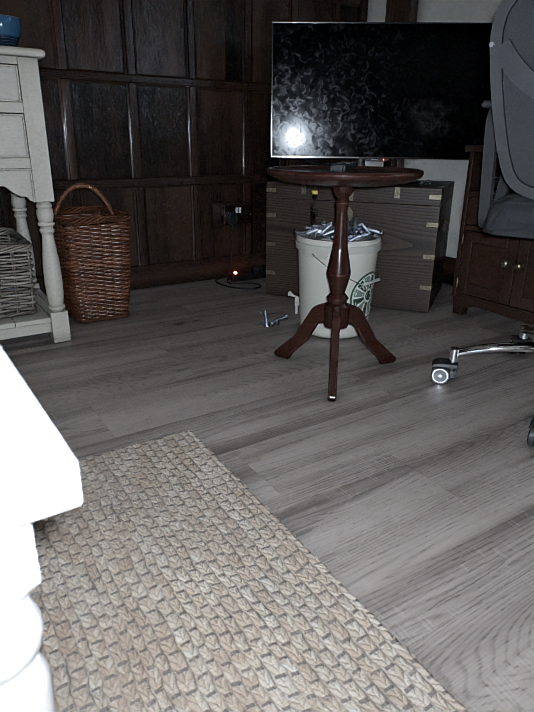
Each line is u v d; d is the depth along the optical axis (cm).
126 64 224.3
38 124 164.6
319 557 92.1
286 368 168.2
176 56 234.3
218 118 252.4
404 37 220.1
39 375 161.3
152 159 241.8
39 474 25.3
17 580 28.6
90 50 216.3
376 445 126.2
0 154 161.7
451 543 95.7
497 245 201.1
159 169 244.8
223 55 245.0
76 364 169.5
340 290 155.8
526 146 115.4
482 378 162.6
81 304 203.2
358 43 221.5
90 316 206.6
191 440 124.7
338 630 76.9
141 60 227.3
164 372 164.4
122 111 229.2
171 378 160.3
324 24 219.6
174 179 248.5
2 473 25.1
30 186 168.6
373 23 218.8
